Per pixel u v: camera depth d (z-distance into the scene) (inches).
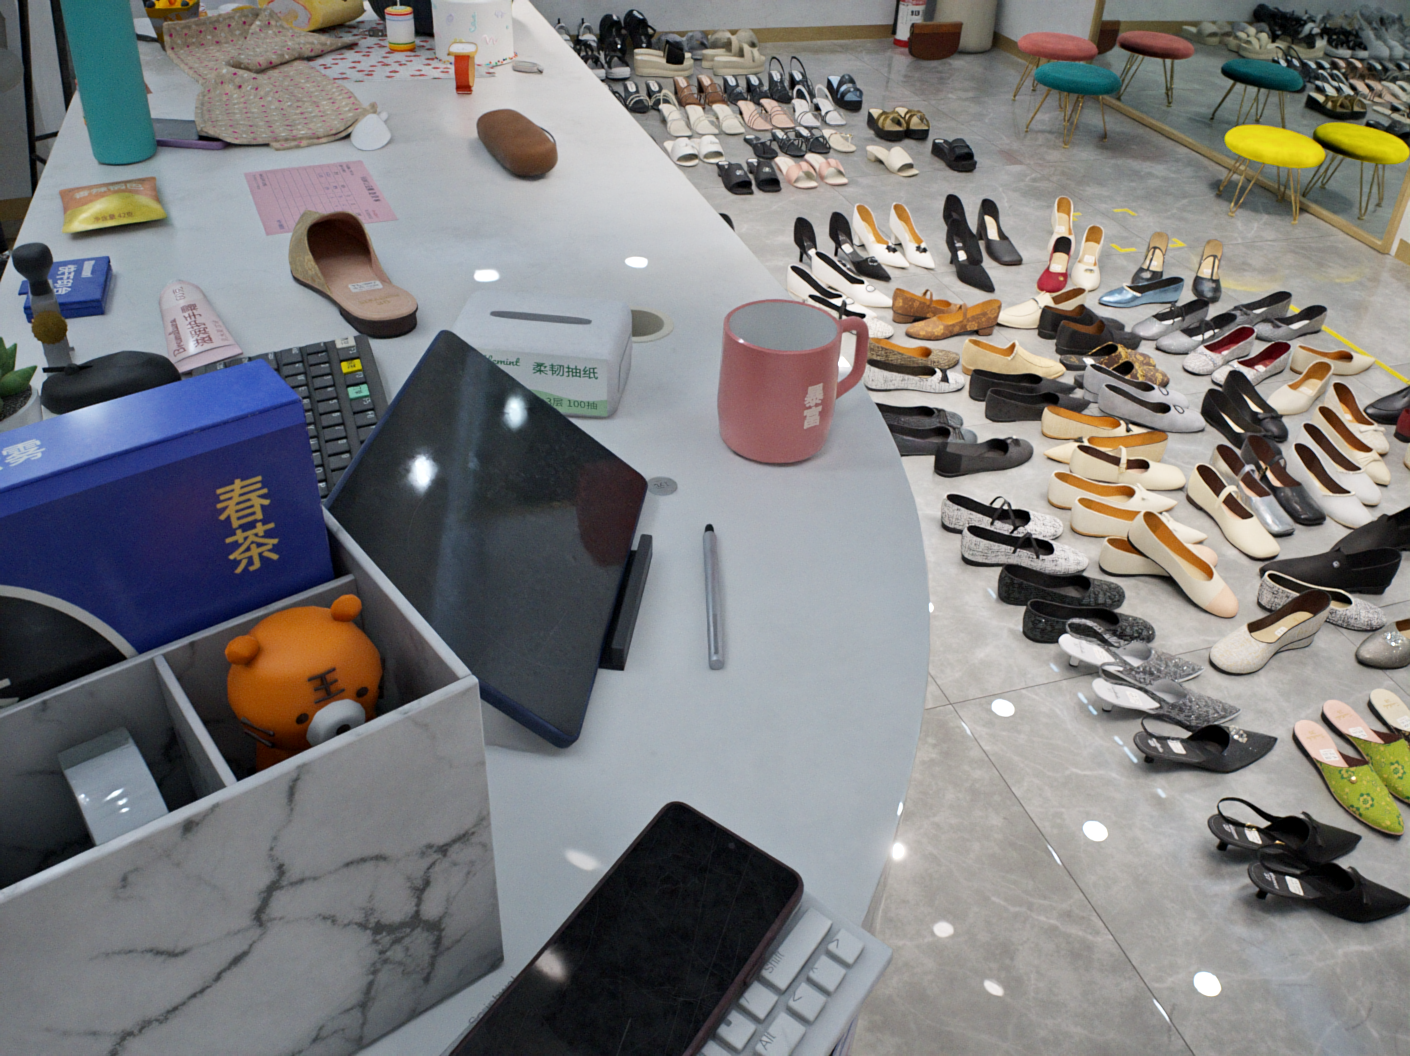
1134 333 121.30
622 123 57.95
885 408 104.44
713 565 28.68
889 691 25.84
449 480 25.79
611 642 26.49
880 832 22.65
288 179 49.63
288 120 55.07
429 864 17.29
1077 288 123.69
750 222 143.08
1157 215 151.53
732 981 18.72
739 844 20.78
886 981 59.62
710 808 22.92
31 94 121.23
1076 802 69.91
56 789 16.80
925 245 135.63
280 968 16.31
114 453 15.35
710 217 48.36
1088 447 98.68
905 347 113.32
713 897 19.88
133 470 15.59
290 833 15.16
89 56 47.44
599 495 29.34
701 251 45.44
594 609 26.44
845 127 175.71
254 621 17.63
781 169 157.02
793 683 25.90
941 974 60.08
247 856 14.87
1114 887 64.99
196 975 15.31
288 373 34.56
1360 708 77.57
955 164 161.07
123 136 49.66
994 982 59.83
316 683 15.77
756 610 27.89
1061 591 85.98
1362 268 141.11
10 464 15.01
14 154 130.73
